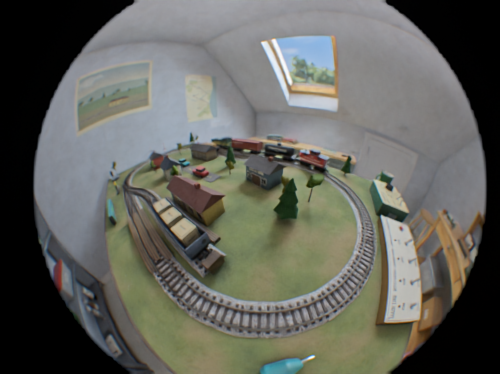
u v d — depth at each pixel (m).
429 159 0.734
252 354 0.084
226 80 1.292
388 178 0.438
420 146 0.765
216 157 0.789
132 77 0.429
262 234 0.314
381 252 0.223
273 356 0.080
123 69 0.305
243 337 0.113
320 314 0.137
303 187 0.505
